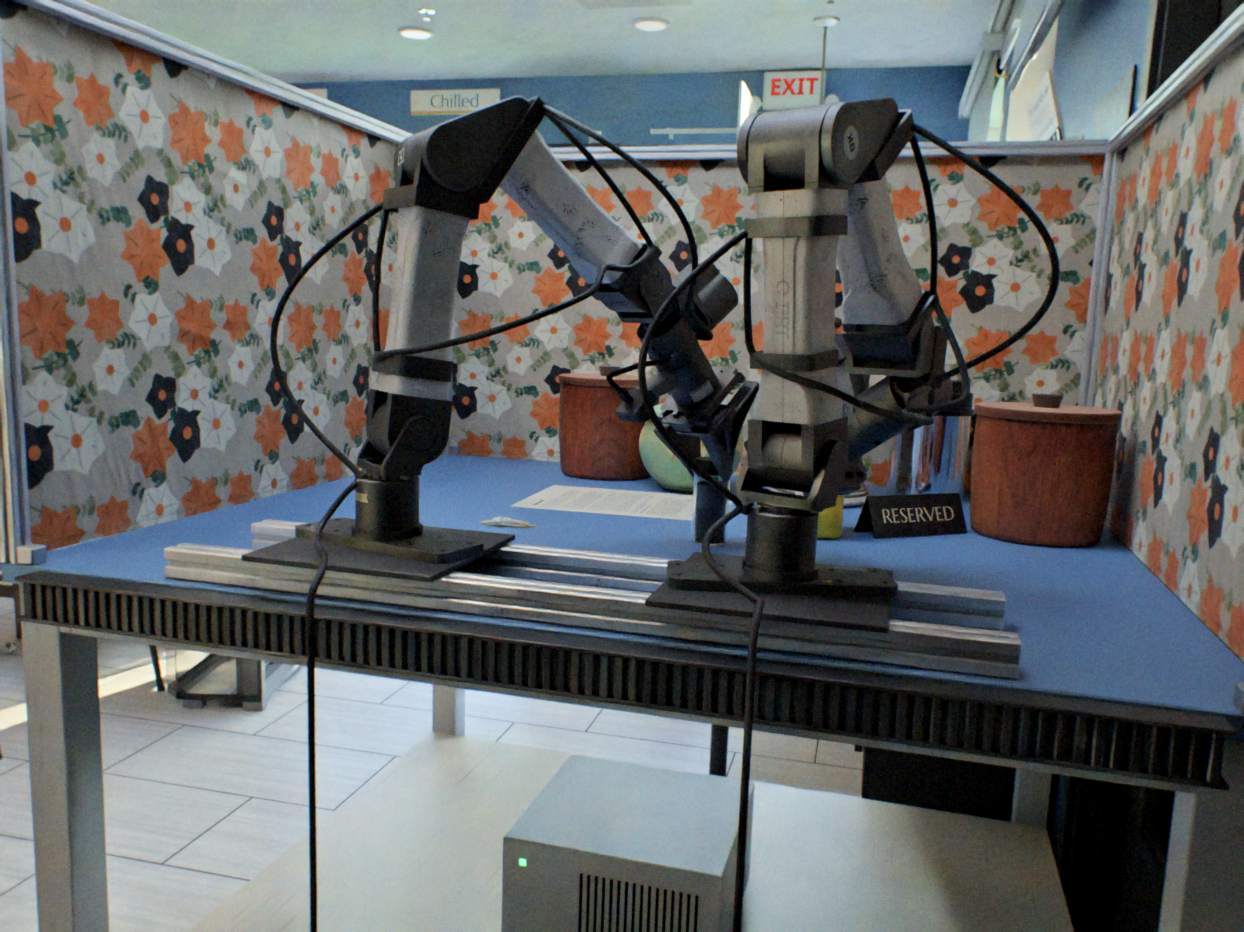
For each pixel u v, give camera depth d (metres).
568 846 1.286
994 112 4.687
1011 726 0.744
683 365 1.143
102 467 1.147
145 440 1.208
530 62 5.545
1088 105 2.134
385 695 2.830
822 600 0.853
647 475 1.744
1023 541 1.295
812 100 5.464
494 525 1.291
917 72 5.360
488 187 0.960
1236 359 0.927
